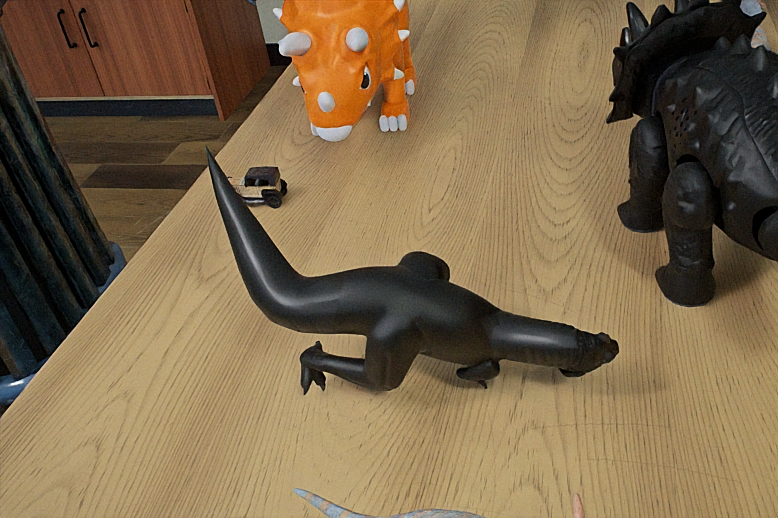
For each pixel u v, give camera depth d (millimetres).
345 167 741
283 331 556
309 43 681
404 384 498
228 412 498
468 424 465
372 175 722
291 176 740
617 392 471
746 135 459
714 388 465
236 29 2988
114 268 1081
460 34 981
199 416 499
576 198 648
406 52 833
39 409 523
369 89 698
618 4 991
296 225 668
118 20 2761
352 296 438
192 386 522
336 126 676
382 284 438
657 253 575
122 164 2722
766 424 439
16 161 899
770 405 450
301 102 875
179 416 501
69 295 968
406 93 857
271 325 563
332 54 684
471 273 583
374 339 438
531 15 1001
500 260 592
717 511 400
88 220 1045
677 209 493
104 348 566
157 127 2937
